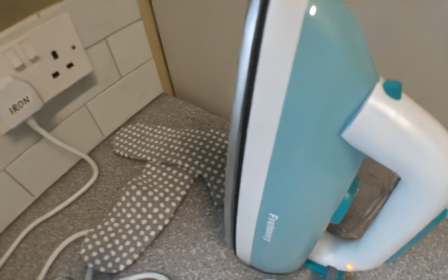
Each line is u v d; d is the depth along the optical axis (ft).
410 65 0.714
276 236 0.614
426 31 0.617
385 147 0.362
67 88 1.074
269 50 0.379
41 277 0.848
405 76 0.747
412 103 0.355
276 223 0.581
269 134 0.451
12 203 1.018
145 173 1.163
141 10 1.255
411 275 0.767
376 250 0.570
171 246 0.945
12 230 1.014
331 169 0.451
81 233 0.978
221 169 1.145
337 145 0.420
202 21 1.135
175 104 1.538
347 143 0.415
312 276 0.823
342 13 0.321
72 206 1.095
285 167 0.474
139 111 1.525
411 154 0.345
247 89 0.435
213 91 1.444
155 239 0.969
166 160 1.190
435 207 0.378
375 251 0.575
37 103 0.813
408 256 0.815
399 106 0.345
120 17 1.149
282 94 0.402
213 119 1.416
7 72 0.740
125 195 1.039
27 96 0.771
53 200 1.123
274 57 0.379
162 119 1.454
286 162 0.467
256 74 0.414
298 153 0.445
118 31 1.180
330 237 0.796
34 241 0.976
